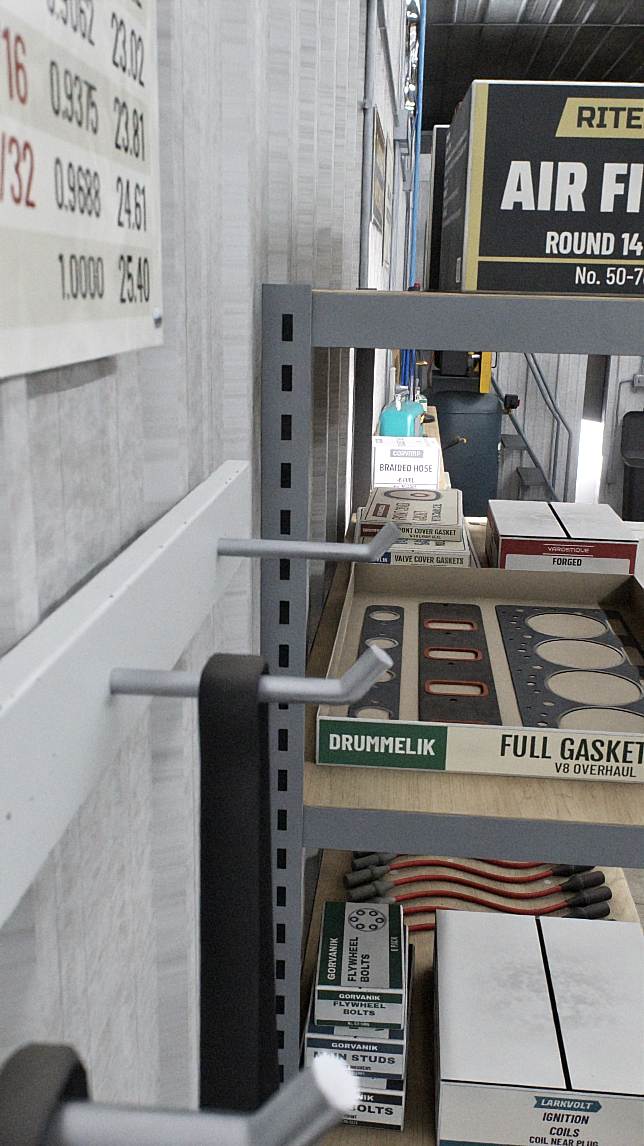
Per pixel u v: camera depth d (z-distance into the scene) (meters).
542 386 7.961
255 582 0.959
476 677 1.172
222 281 0.731
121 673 0.364
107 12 0.378
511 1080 1.047
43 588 0.402
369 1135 1.085
